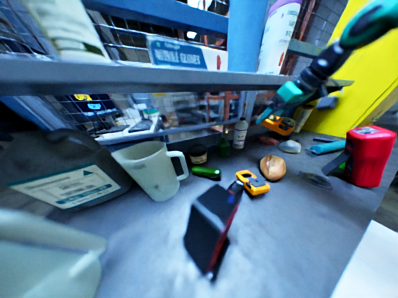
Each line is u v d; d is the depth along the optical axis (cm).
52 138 22.3
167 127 423.9
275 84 32.5
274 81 31.6
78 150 25.5
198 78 21.7
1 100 24.8
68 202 26.9
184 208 29.2
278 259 19.2
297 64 213.3
